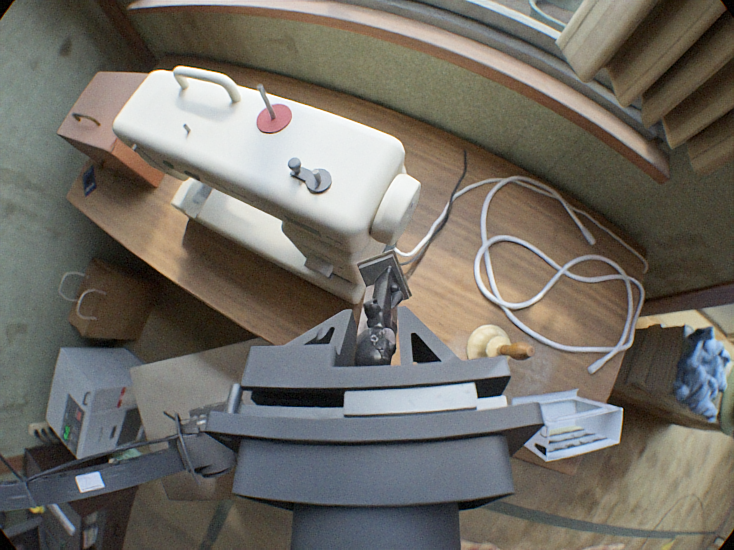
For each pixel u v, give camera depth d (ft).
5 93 1.201
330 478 0.252
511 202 1.860
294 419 0.285
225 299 1.793
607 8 0.633
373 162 0.909
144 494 3.606
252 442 0.281
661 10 0.521
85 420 2.544
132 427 3.467
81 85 2.016
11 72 1.146
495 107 1.606
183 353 4.058
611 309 1.710
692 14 0.386
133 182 1.983
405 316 0.470
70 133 1.459
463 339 1.715
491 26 1.177
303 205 0.897
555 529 3.359
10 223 1.846
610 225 1.817
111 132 1.419
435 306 1.754
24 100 1.453
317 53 1.810
